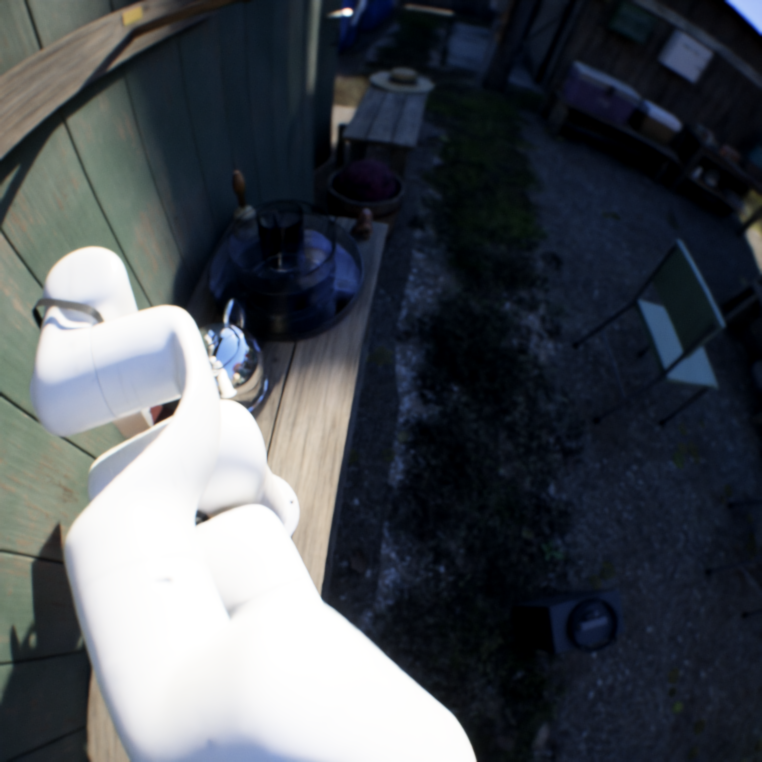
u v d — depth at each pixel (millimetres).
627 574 1593
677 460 1794
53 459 397
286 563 298
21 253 250
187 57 324
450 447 1606
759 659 1596
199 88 407
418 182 2063
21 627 341
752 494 1855
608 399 1816
